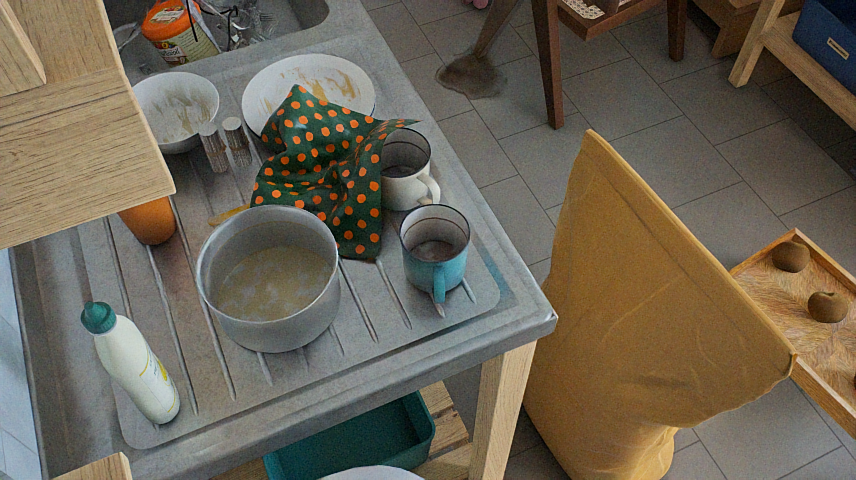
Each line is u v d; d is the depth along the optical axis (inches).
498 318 36.41
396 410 63.70
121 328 29.08
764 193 86.03
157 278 37.93
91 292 37.58
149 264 38.56
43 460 29.69
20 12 18.08
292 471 60.68
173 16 53.17
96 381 34.51
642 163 88.69
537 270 79.94
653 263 46.87
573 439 58.83
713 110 93.77
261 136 41.90
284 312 36.68
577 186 52.53
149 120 43.48
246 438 32.86
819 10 83.01
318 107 41.77
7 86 16.22
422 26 103.24
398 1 106.42
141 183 19.99
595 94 95.45
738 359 43.58
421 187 39.44
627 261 48.56
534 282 37.54
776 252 69.50
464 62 98.92
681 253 44.86
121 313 36.88
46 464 29.63
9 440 27.45
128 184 19.82
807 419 70.24
